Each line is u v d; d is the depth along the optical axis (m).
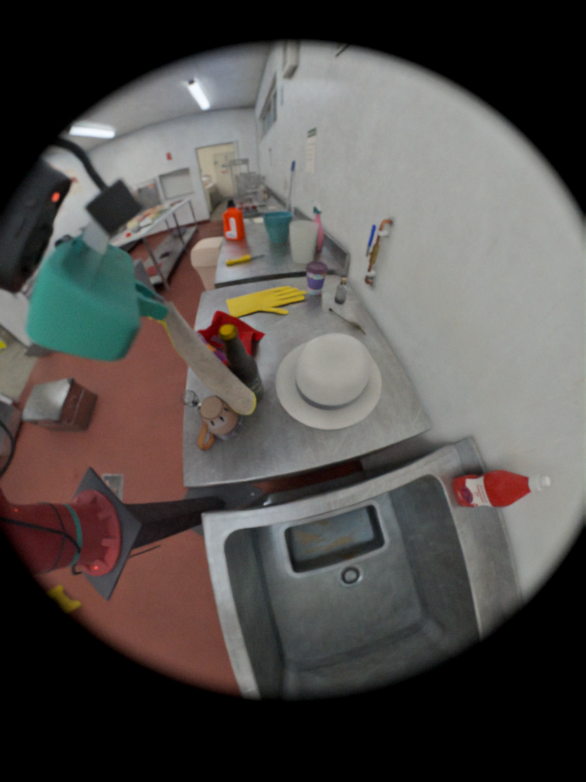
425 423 0.423
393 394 0.471
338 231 0.821
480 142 0.131
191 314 2.003
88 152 1.656
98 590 0.161
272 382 0.492
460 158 0.185
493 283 0.242
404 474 0.358
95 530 0.212
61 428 1.112
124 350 0.104
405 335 0.558
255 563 0.400
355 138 0.428
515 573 0.142
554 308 0.142
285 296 0.677
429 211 0.325
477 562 0.216
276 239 0.999
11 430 0.927
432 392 0.474
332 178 0.695
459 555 0.247
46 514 0.138
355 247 0.719
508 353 0.242
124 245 3.549
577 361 0.117
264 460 0.385
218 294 0.715
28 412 0.888
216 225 4.142
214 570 0.251
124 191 0.064
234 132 2.589
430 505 0.368
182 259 2.936
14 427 0.975
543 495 0.152
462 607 0.181
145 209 3.503
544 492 0.152
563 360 0.140
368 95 0.261
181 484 1.065
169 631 0.479
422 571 0.349
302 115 0.685
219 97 1.523
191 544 0.853
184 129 2.215
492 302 0.256
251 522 0.313
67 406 1.030
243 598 0.253
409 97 0.176
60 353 1.732
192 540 0.868
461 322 0.343
